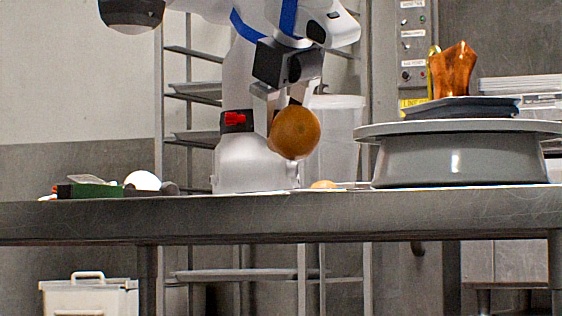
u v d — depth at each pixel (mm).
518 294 5552
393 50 5772
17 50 6383
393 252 5735
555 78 4837
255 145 2628
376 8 5805
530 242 4741
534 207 1844
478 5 5653
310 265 5856
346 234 2676
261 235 2735
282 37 2107
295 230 1957
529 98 4806
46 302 5406
